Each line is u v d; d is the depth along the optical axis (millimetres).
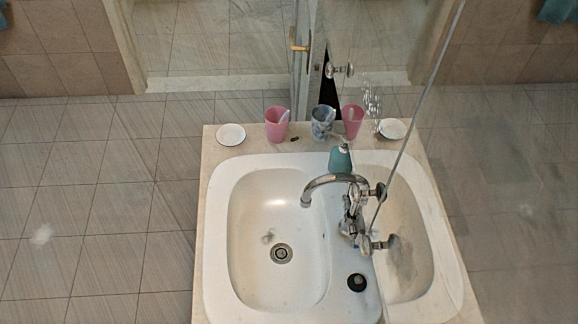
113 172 2222
